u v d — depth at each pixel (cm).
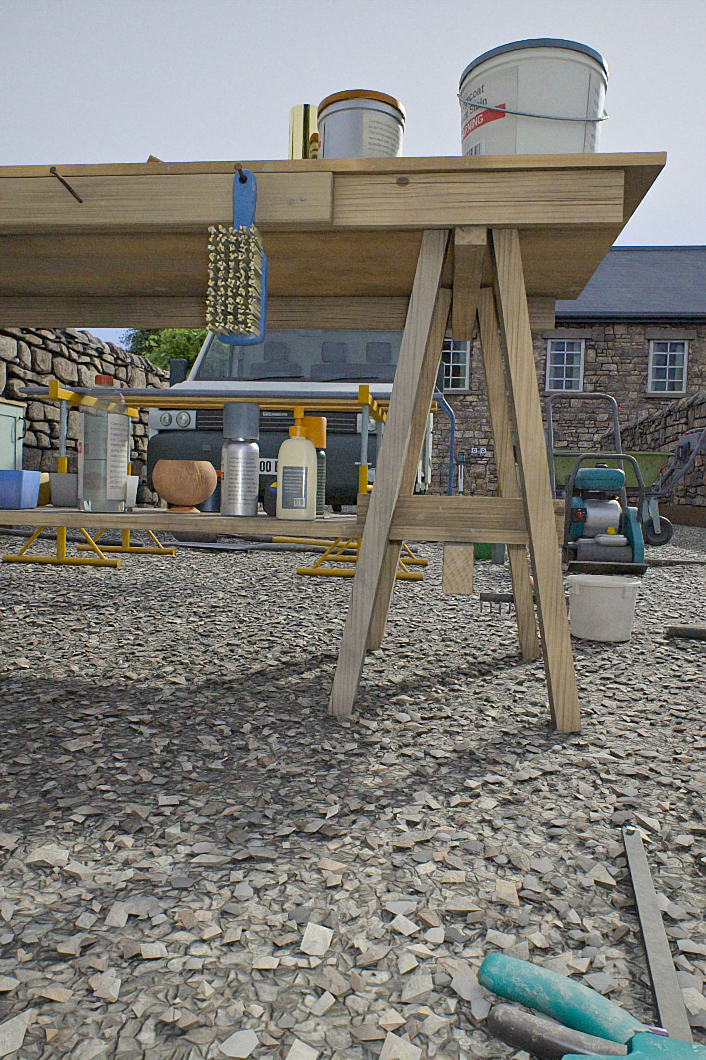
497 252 109.2
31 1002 50.3
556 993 49.2
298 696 126.8
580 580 183.8
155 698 121.3
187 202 106.4
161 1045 46.9
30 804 81.0
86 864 68.8
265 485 534.9
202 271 155.8
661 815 83.2
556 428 2164.9
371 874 67.8
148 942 57.3
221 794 85.4
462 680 138.7
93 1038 47.1
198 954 56.0
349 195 105.9
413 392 111.4
